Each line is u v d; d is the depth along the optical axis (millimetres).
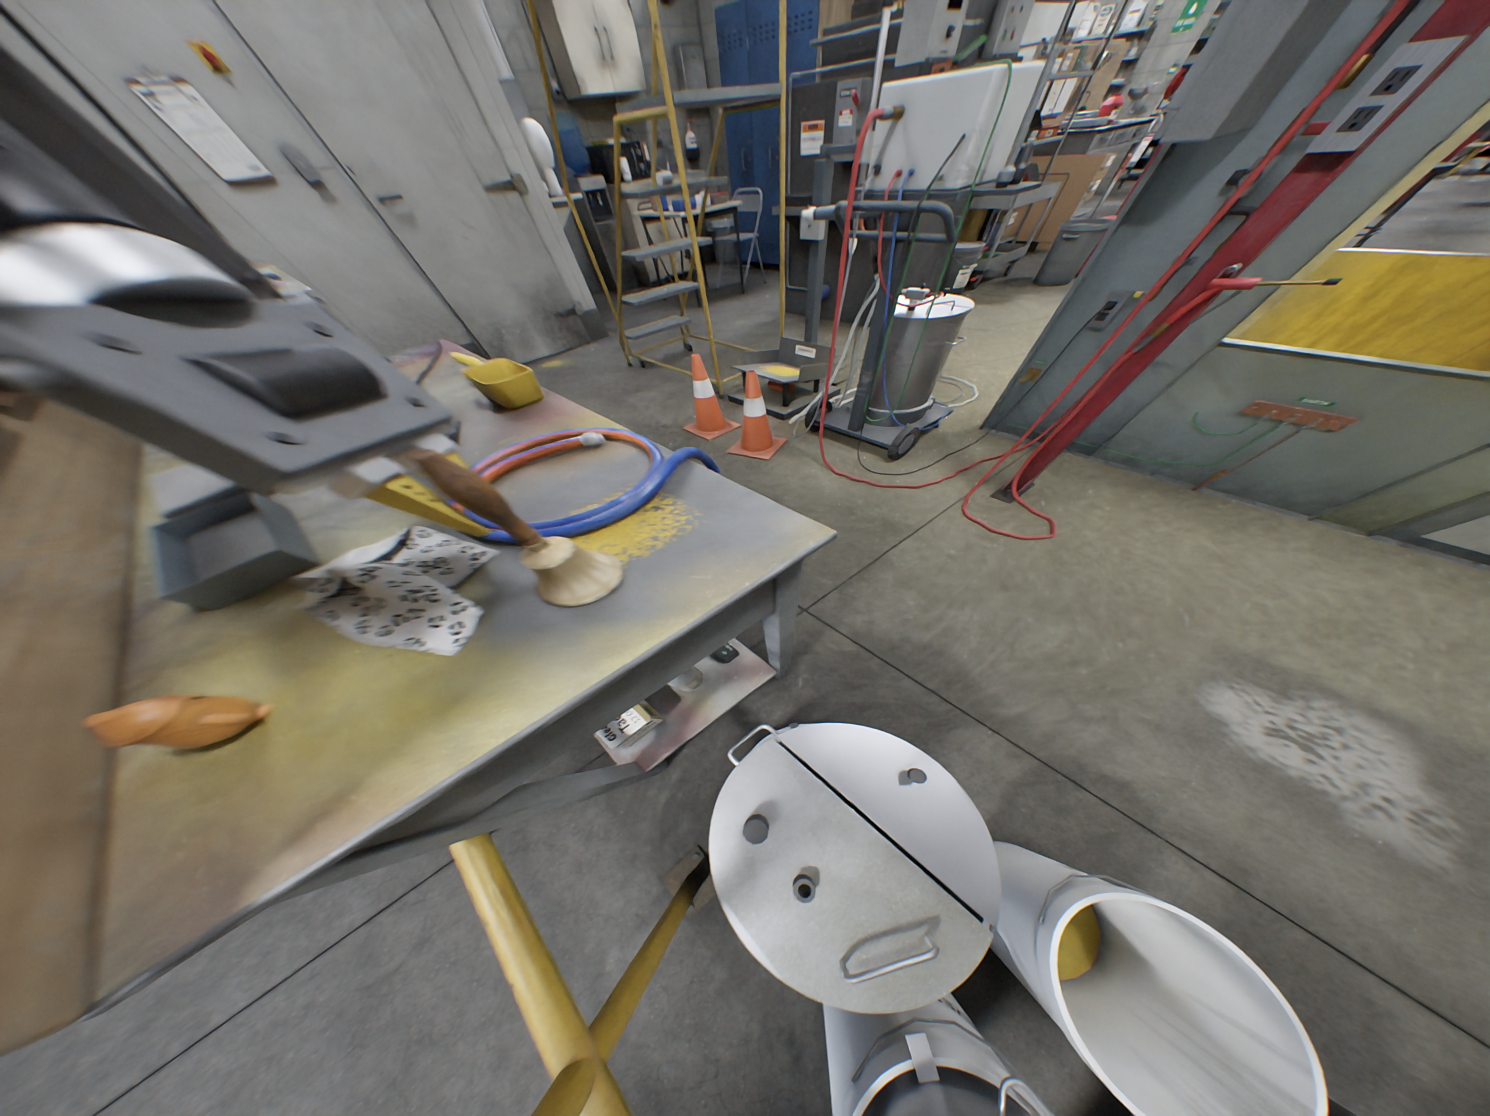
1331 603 1130
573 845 890
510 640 282
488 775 305
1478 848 763
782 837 470
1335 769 866
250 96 1629
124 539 393
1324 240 944
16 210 104
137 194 253
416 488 189
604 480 407
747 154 3507
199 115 1588
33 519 340
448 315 2530
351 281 2171
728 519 350
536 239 2489
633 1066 670
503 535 339
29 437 415
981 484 1609
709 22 3244
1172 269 821
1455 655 1006
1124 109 4978
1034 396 1635
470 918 819
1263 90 775
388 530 380
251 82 1609
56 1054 736
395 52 1732
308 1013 745
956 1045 467
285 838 208
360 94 1755
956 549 1385
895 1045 471
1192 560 1270
